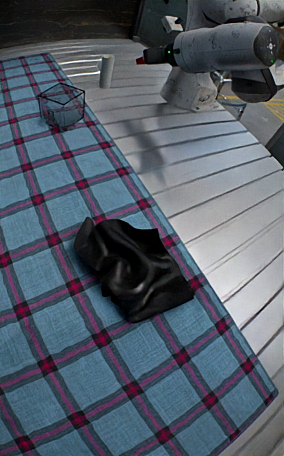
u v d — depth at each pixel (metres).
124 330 0.301
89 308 0.305
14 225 0.334
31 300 0.288
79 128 0.481
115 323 0.304
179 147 0.532
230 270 0.395
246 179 0.539
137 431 0.232
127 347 0.291
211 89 0.622
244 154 0.596
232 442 0.241
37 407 0.218
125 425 0.233
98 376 0.261
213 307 0.351
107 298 0.319
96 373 0.262
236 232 0.443
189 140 0.563
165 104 0.626
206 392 0.279
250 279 0.409
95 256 0.304
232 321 0.346
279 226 0.488
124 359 0.281
